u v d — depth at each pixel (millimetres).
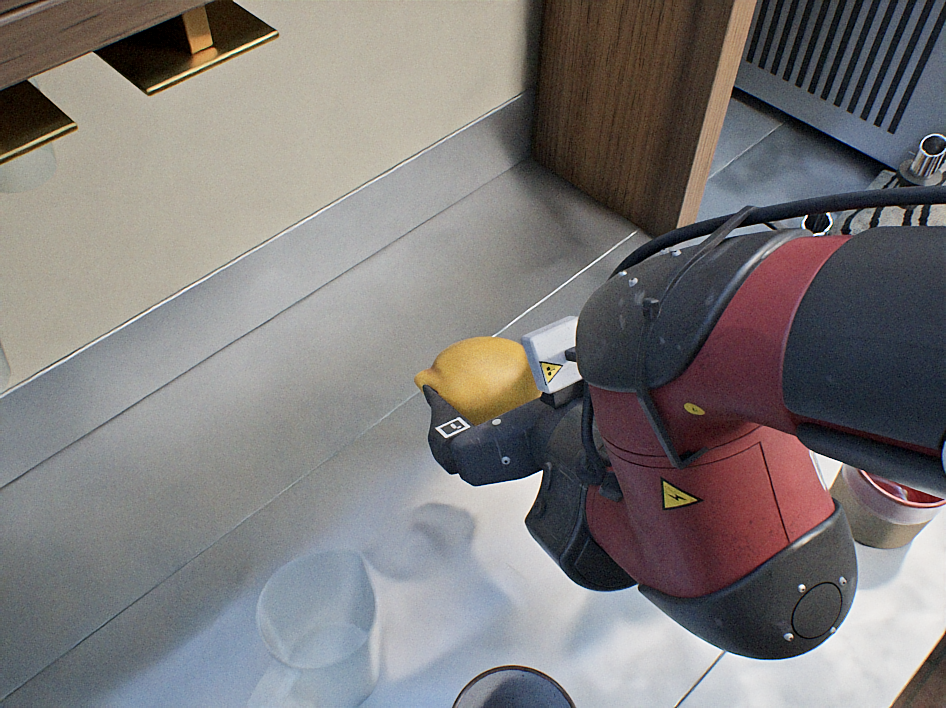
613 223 1043
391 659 717
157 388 880
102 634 727
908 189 289
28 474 820
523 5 941
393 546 780
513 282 981
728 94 890
